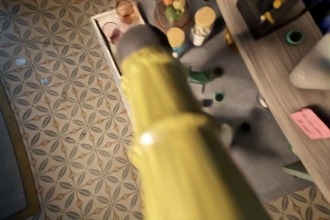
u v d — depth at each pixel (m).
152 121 0.136
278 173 0.663
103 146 1.383
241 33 0.574
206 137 0.122
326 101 0.543
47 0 1.563
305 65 0.463
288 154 0.675
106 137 1.394
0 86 1.440
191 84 0.711
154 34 0.235
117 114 1.425
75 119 1.412
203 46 0.738
